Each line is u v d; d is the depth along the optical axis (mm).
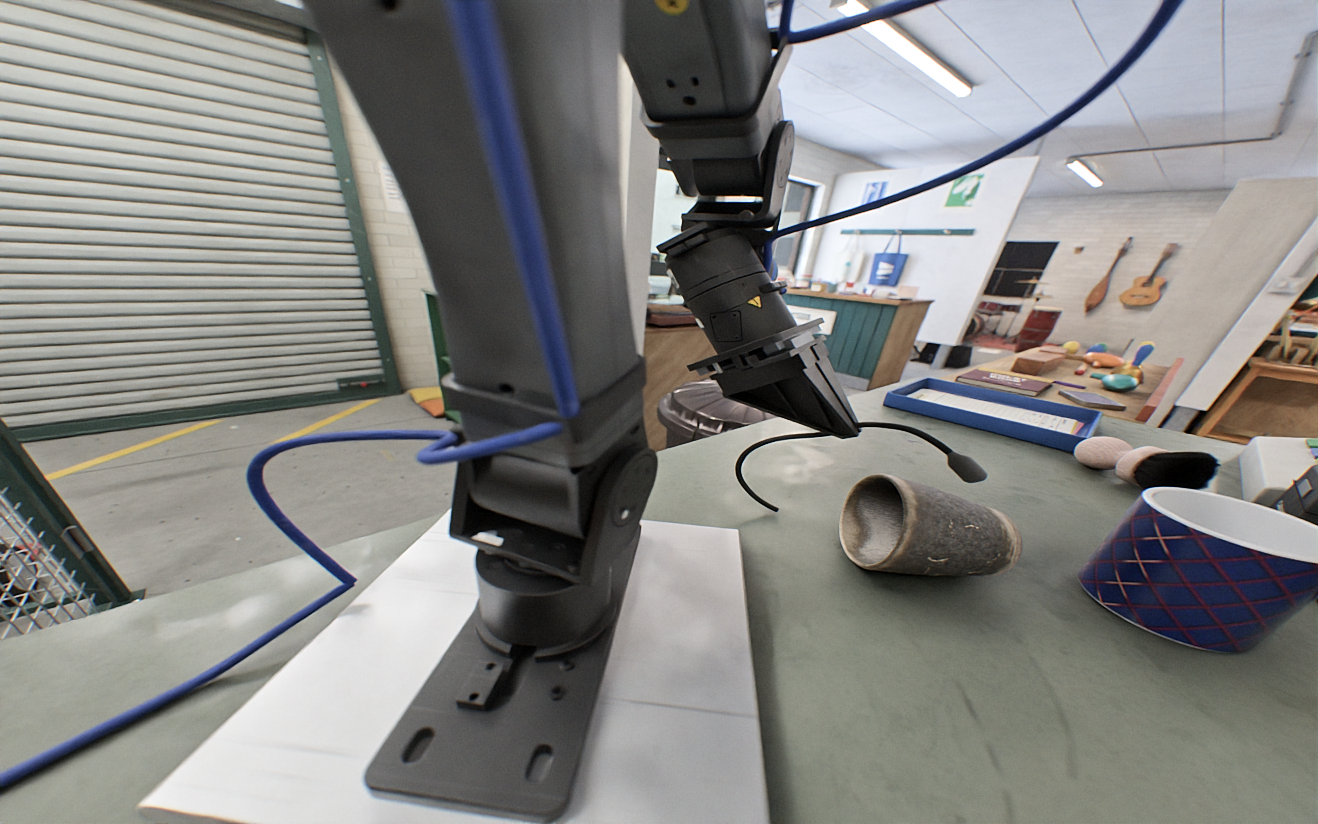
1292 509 377
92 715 196
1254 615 247
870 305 3288
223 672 215
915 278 4348
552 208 113
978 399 759
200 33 1769
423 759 167
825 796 182
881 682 233
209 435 2115
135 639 234
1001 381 997
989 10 1957
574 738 177
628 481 190
